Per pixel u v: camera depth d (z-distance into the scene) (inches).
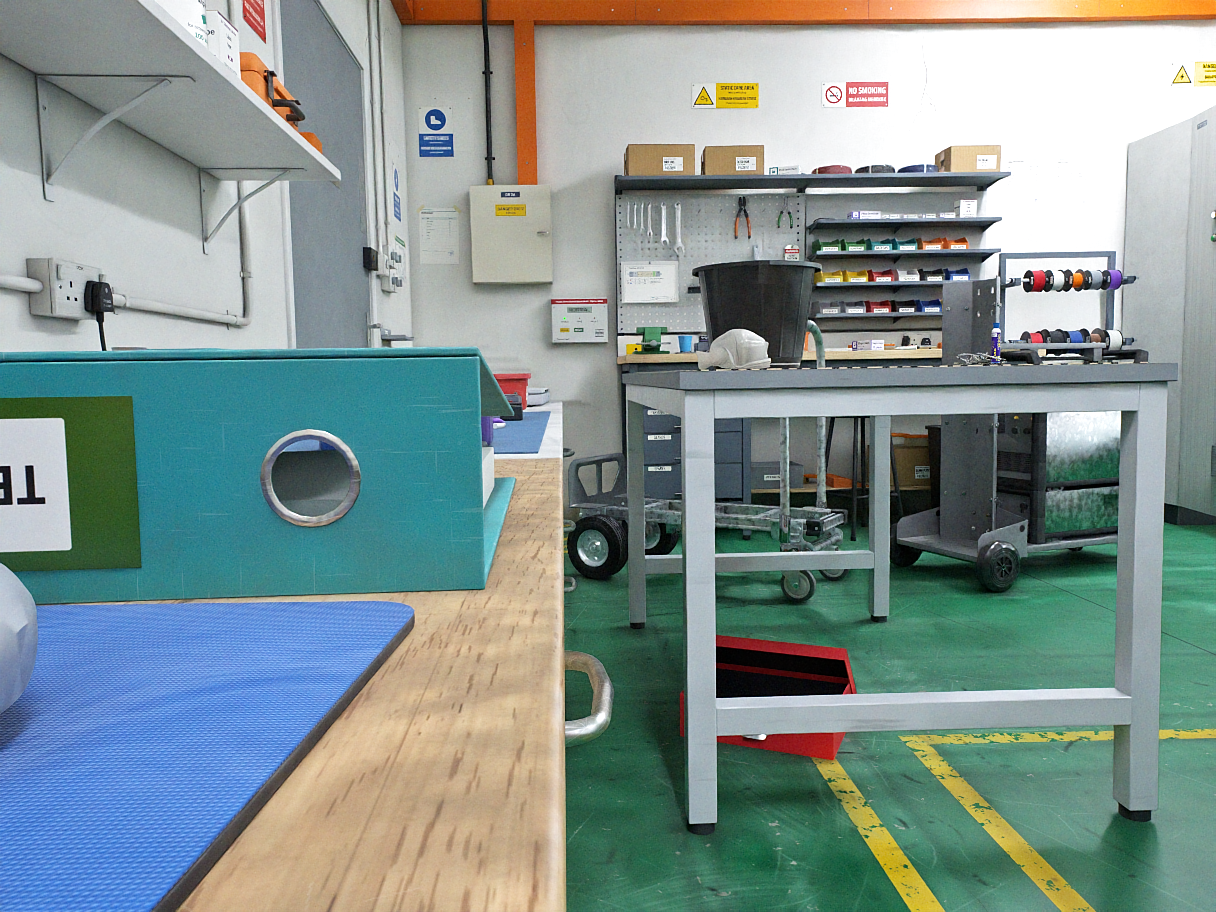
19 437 10.39
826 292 194.62
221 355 10.47
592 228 193.96
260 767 5.63
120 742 6.08
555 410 67.01
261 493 10.61
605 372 196.36
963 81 195.06
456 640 8.79
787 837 62.75
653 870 58.84
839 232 193.79
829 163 195.11
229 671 7.49
